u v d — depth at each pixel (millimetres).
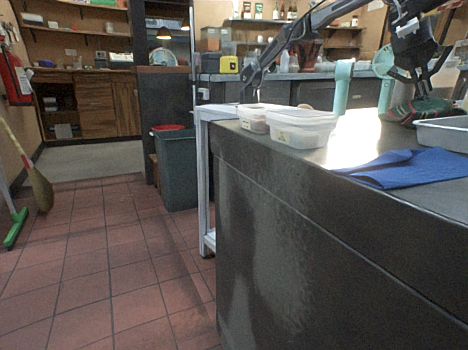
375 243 398
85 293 1327
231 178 817
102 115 3866
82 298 1300
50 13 3837
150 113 2369
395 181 392
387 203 373
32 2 3760
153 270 1462
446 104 755
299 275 570
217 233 985
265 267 695
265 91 2076
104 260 1545
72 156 3387
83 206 2152
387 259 385
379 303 407
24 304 1293
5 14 3264
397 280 379
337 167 461
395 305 386
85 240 1727
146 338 1106
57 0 3653
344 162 499
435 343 354
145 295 1305
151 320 1180
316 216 500
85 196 2320
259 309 754
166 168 1928
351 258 441
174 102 2420
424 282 348
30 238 1763
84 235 1778
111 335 1123
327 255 488
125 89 3892
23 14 3604
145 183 2575
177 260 1534
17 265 1536
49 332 1157
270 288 685
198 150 1373
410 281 362
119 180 2649
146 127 2387
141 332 1130
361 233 417
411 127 787
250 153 693
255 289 761
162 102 2382
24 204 2199
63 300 1295
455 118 647
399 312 383
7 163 2318
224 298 997
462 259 312
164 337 1108
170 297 1292
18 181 2471
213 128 900
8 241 1636
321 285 513
